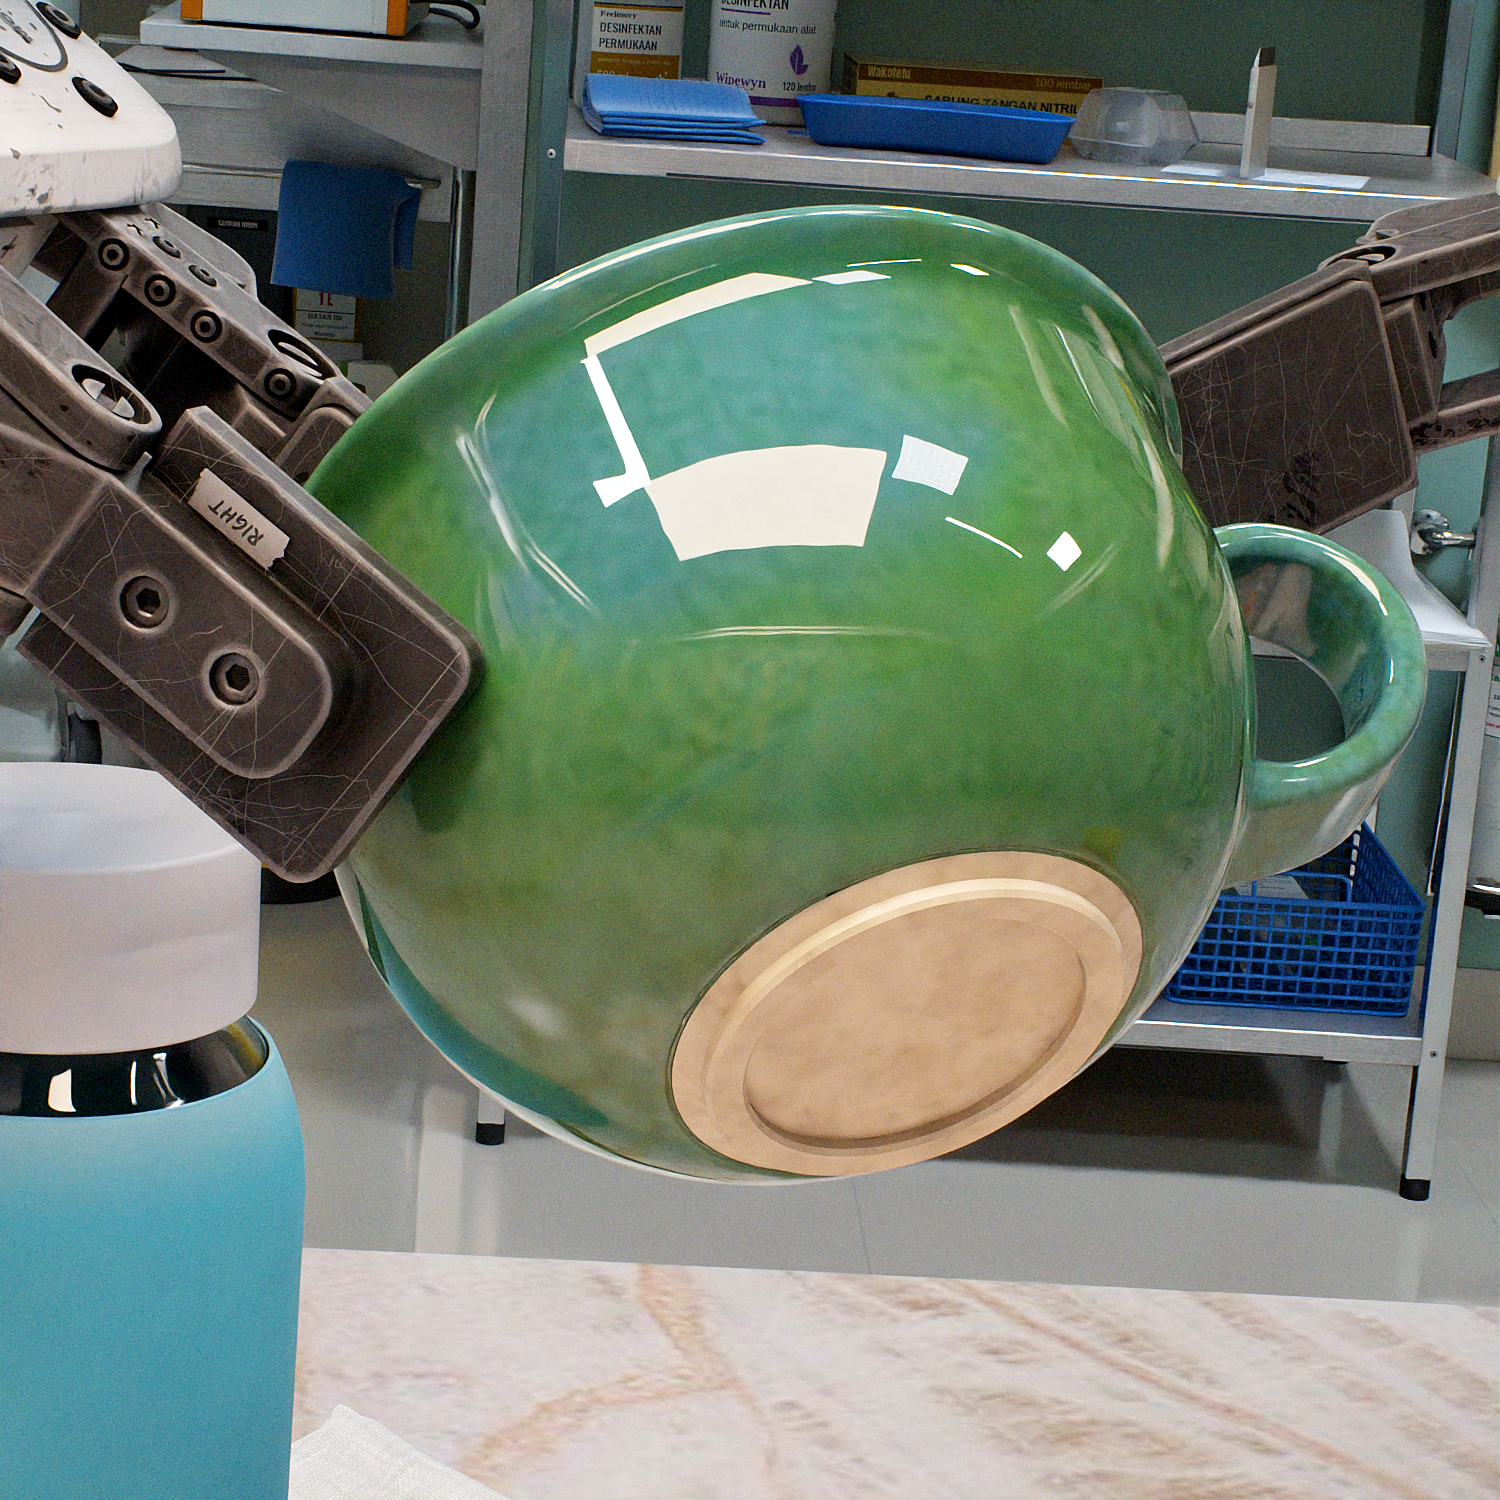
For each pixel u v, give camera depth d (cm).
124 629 39.3
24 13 44.7
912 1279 96.7
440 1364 89.6
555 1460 85.0
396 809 40.6
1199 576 41.4
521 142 387.8
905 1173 366.7
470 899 40.2
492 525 40.2
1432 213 56.4
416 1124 370.1
